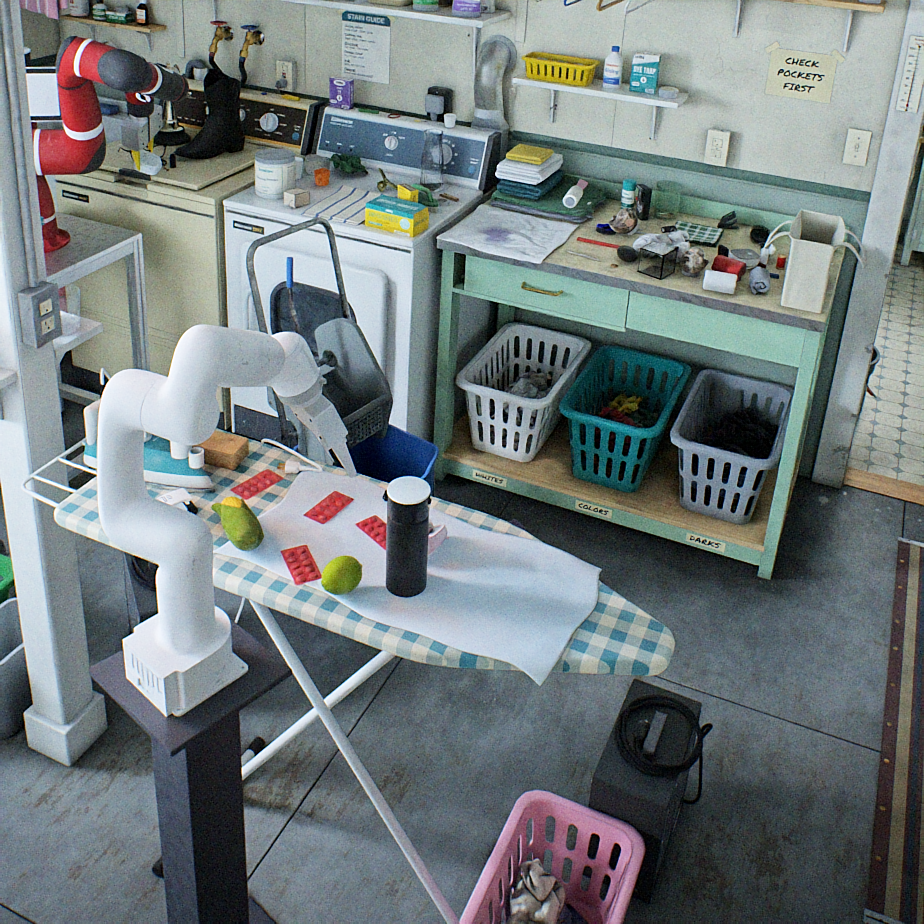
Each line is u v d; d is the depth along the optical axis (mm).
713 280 2888
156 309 3590
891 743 2556
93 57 2680
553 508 3398
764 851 2264
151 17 4153
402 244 3106
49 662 2280
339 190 3446
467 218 3329
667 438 3620
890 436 3924
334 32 3839
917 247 5469
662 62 3385
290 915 2071
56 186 3598
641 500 3274
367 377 2995
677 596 3032
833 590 3090
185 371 1388
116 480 1462
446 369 3350
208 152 3637
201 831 1607
